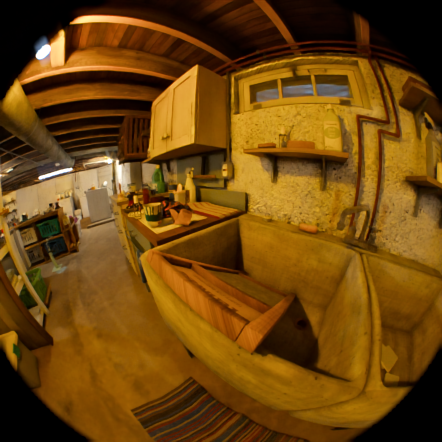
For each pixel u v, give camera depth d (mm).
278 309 258
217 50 387
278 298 426
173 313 299
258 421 229
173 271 252
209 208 881
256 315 234
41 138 359
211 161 925
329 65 266
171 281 245
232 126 765
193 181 1108
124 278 1379
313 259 493
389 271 256
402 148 189
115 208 1326
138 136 1285
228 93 666
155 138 915
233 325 157
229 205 918
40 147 423
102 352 521
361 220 444
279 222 660
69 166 1606
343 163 437
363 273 255
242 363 151
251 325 152
